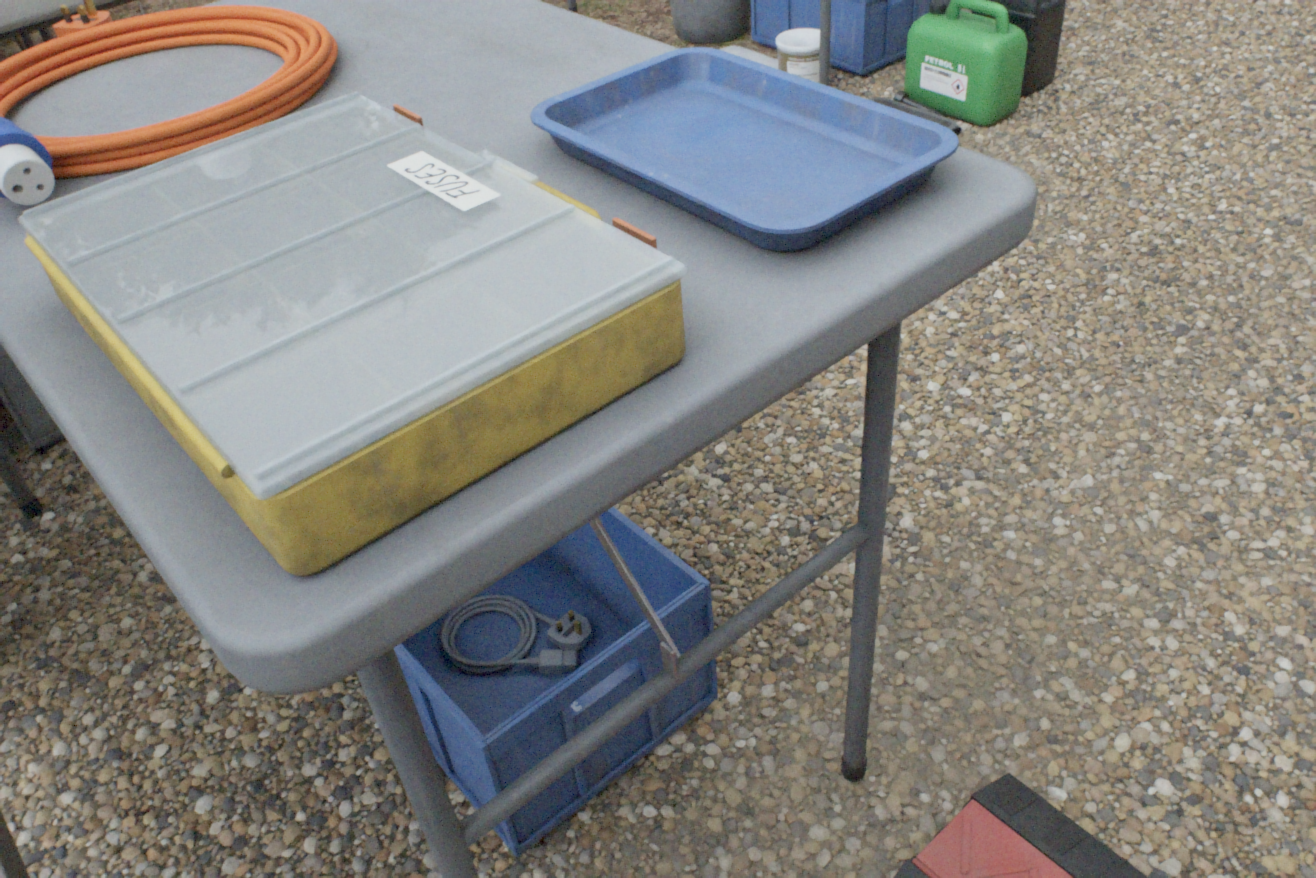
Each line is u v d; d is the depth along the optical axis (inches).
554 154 32.08
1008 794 43.77
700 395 22.67
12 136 30.59
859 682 43.18
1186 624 53.41
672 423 22.25
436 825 28.04
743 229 26.87
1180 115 97.14
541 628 54.91
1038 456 63.60
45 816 49.14
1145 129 95.61
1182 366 69.26
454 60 38.68
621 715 32.21
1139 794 46.55
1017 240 28.70
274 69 39.28
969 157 30.18
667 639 32.55
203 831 48.21
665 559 47.36
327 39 38.44
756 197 28.84
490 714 51.05
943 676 51.95
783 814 46.92
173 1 144.71
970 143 95.81
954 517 60.21
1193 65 105.81
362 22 42.66
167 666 55.56
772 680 52.49
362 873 46.05
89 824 48.61
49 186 30.85
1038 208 85.87
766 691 51.98
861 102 30.68
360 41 40.95
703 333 24.38
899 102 98.67
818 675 52.48
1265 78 102.37
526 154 32.21
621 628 54.57
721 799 47.81
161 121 36.23
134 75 39.90
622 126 32.92
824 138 31.35
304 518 18.43
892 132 30.03
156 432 22.91
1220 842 44.67
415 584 19.30
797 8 110.00
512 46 39.37
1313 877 43.15
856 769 47.03
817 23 108.92
